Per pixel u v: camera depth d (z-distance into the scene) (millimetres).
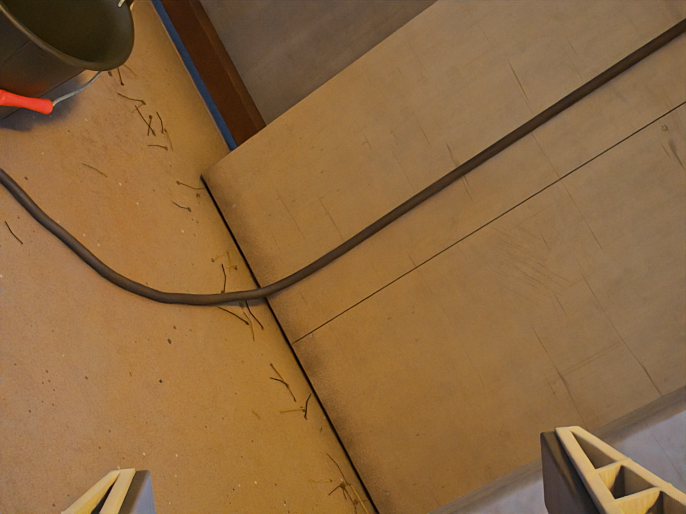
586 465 145
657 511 135
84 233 1990
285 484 2075
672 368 1957
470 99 2066
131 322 1971
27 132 2004
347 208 2193
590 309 2009
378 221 2100
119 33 1935
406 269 2153
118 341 1923
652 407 312
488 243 2078
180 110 2406
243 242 2301
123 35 1931
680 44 1900
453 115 2083
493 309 2086
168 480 1855
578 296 2016
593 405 2023
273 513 2011
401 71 2118
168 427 1915
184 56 2526
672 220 1933
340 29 2358
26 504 1619
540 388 2062
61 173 2020
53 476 1680
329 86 2185
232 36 2486
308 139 2215
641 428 299
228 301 2169
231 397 2078
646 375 1977
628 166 1956
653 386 1974
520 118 2029
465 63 2063
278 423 2145
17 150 1962
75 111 2135
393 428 2197
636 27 1928
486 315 2093
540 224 2032
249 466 2023
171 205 2221
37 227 1908
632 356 1985
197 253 2210
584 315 2014
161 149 2286
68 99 2137
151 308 2029
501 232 2065
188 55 2540
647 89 1930
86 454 1749
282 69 2425
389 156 2145
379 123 2147
